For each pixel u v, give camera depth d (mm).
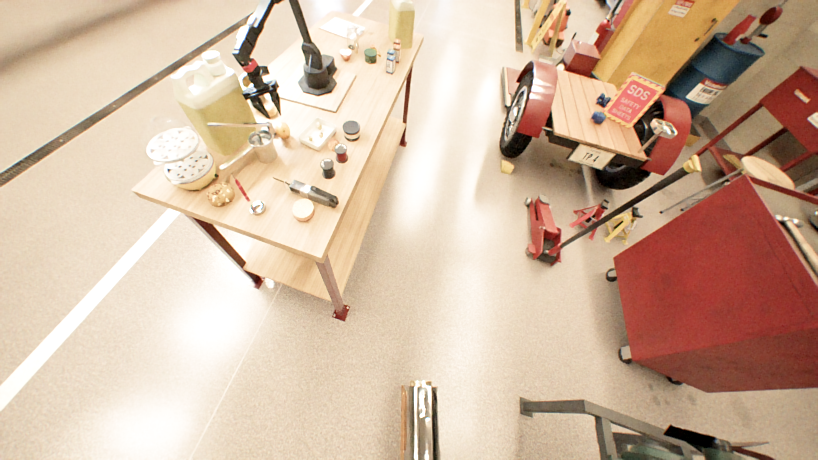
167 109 2372
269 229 861
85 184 1858
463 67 3462
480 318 1666
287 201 929
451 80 3242
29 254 1559
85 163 1954
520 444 1337
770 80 2716
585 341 1665
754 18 2331
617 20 2934
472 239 1989
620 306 1827
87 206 1769
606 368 1590
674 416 1490
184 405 1267
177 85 810
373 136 1173
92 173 1914
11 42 2636
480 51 3786
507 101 2977
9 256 1540
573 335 1677
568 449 1349
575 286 1872
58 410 1205
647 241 1610
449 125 2735
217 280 1604
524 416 1405
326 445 1248
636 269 1631
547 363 1566
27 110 2171
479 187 2296
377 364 1458
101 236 1669
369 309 1616
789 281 952
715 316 1146
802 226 1078
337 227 920
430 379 1448
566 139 1943
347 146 1118
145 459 1152
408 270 1788
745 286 1073
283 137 1071
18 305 1412
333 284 1202
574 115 2084
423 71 3282
